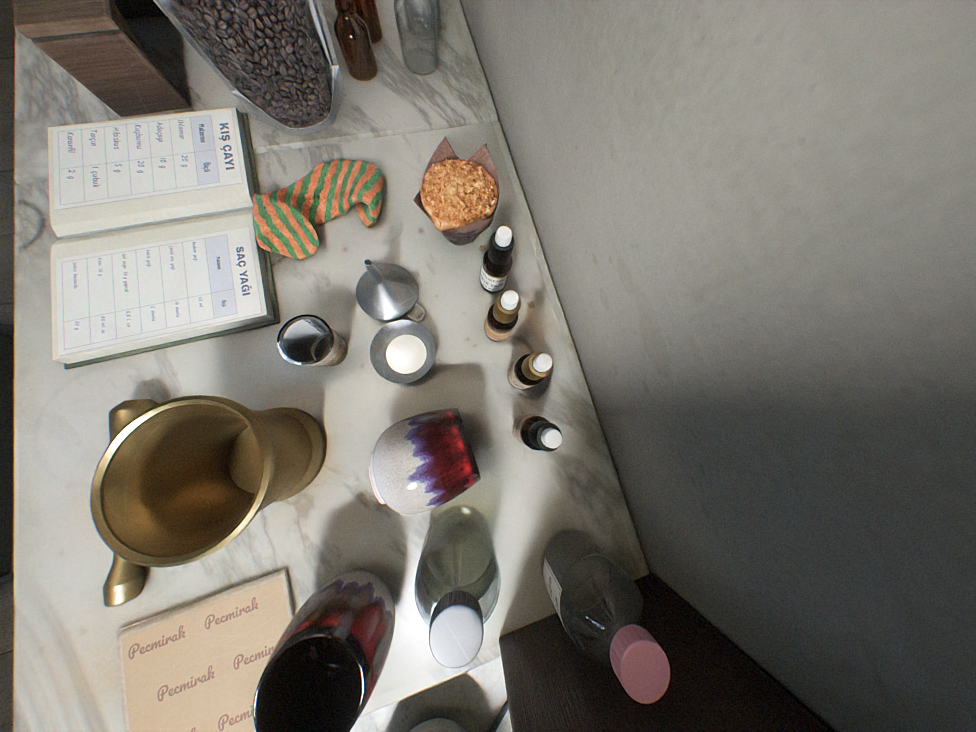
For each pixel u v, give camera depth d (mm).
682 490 234
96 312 289
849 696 148
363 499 294
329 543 284
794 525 154
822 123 107
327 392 311
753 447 165
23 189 319
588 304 306
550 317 355
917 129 88
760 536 175
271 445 204
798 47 108
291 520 284
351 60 399
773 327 140
